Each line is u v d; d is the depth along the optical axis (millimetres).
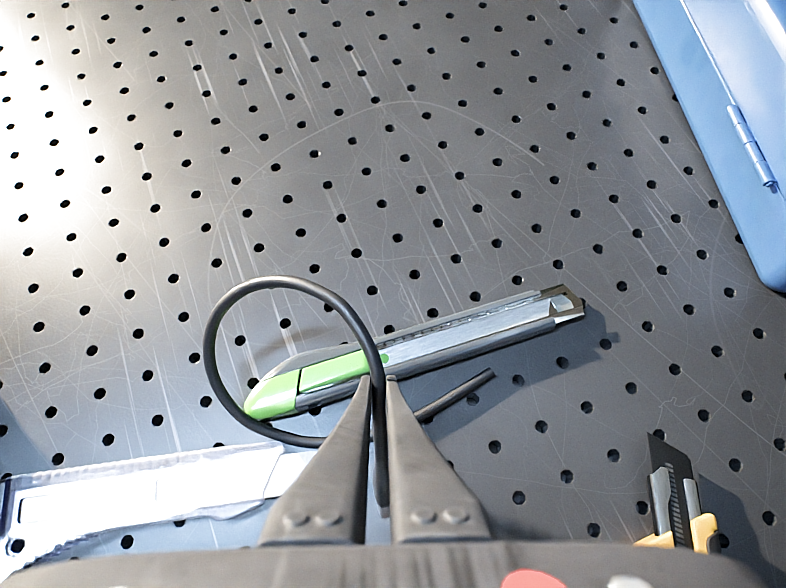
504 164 311
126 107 338
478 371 264
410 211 301
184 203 308
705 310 272
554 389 259
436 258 289
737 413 251
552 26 353
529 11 359
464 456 248
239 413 243
